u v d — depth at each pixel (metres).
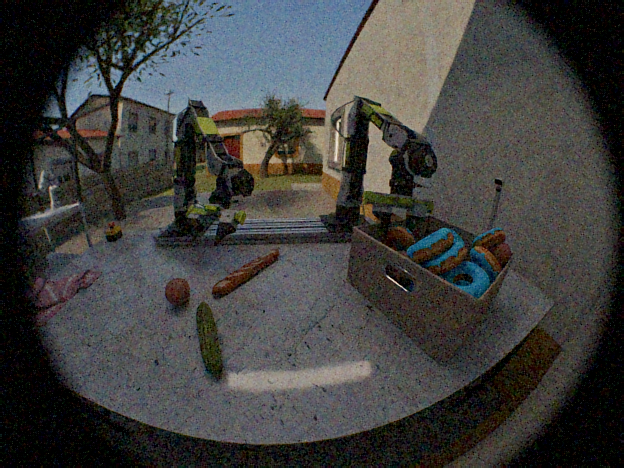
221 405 0.187
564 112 0.315
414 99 1.540
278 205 4.208
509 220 0.793
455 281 0.299
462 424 0.518
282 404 0.209
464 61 0.824
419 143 0.385
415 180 1.734
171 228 0.611
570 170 0.369
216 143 0.514
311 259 0.607
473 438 0.275
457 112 1.071
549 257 0.519
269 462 0.437
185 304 0.370
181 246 0.619
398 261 0.342
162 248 0.589
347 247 0.693
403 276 0.346
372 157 2.642
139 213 3.479
